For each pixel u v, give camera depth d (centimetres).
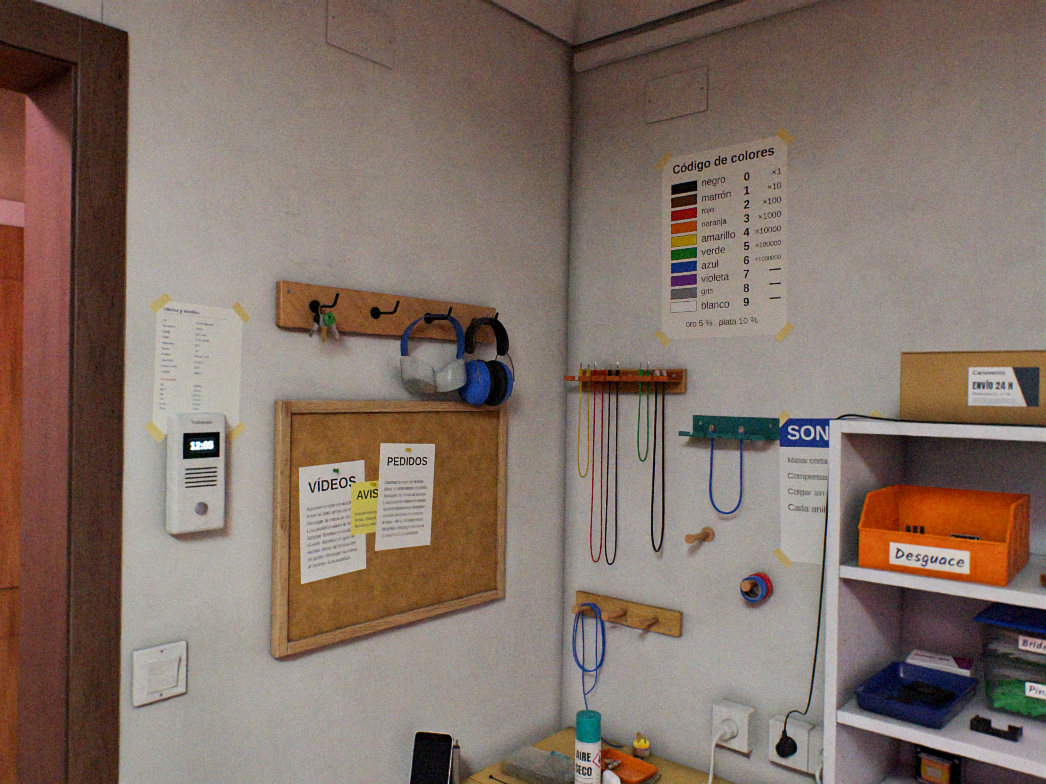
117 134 123.3
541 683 204.3
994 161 148.6
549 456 205.3
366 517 159.6
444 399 177.3
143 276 127.4
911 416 136.0
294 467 147.2
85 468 120.6
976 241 150.4
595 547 204.5
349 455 156.4
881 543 126.1
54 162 123.2
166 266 130.2
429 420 172.1
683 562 188.6
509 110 191.8
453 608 177.2
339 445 154.6
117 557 124.3
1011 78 147.0
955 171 152.7
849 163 165.2
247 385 141.4
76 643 120.0
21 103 233.8
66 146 120.4
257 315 142.6
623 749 195.3
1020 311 145.8
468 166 181.7
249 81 140.7
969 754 117.2
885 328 160.5
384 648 165.6
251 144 141.2
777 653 174.1
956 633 149.8
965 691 130.0
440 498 174.9
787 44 173.6
